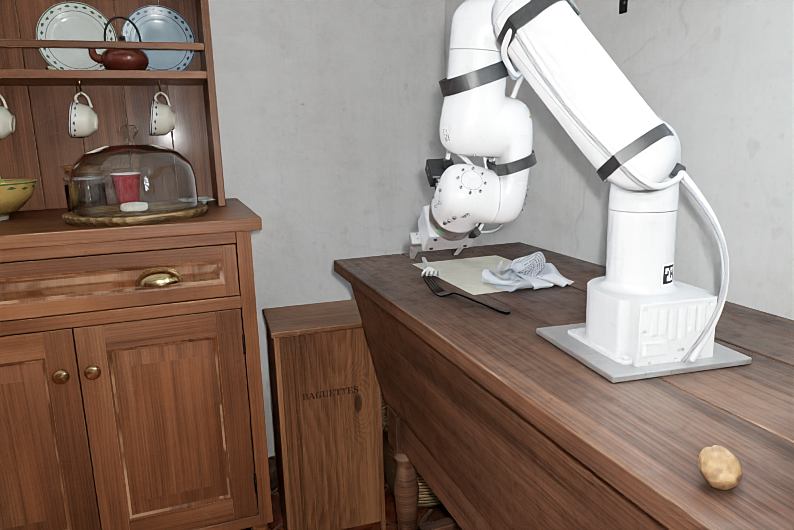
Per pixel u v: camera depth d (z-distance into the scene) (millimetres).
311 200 2029
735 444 553
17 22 1654
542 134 1599
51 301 1348
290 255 2039
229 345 1500
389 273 1275
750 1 1006
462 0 1941
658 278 744
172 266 1428
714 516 452
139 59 1608
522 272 1164
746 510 458
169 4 1771
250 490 1588
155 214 1396
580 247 1494
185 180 1873
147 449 1479
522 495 808
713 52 1083
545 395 667
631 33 1265
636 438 569
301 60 1936
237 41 1862
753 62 1012
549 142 1573
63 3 1669
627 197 740
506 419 783
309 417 1593
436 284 1116
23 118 1699
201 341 1483
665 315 710
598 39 1361
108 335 1401
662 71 1197
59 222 1456
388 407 1418
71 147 1752
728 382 687
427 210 943
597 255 1437
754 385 677
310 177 2014
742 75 1033
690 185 687
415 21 2038
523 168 829
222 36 1845
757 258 1040
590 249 1459
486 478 923
